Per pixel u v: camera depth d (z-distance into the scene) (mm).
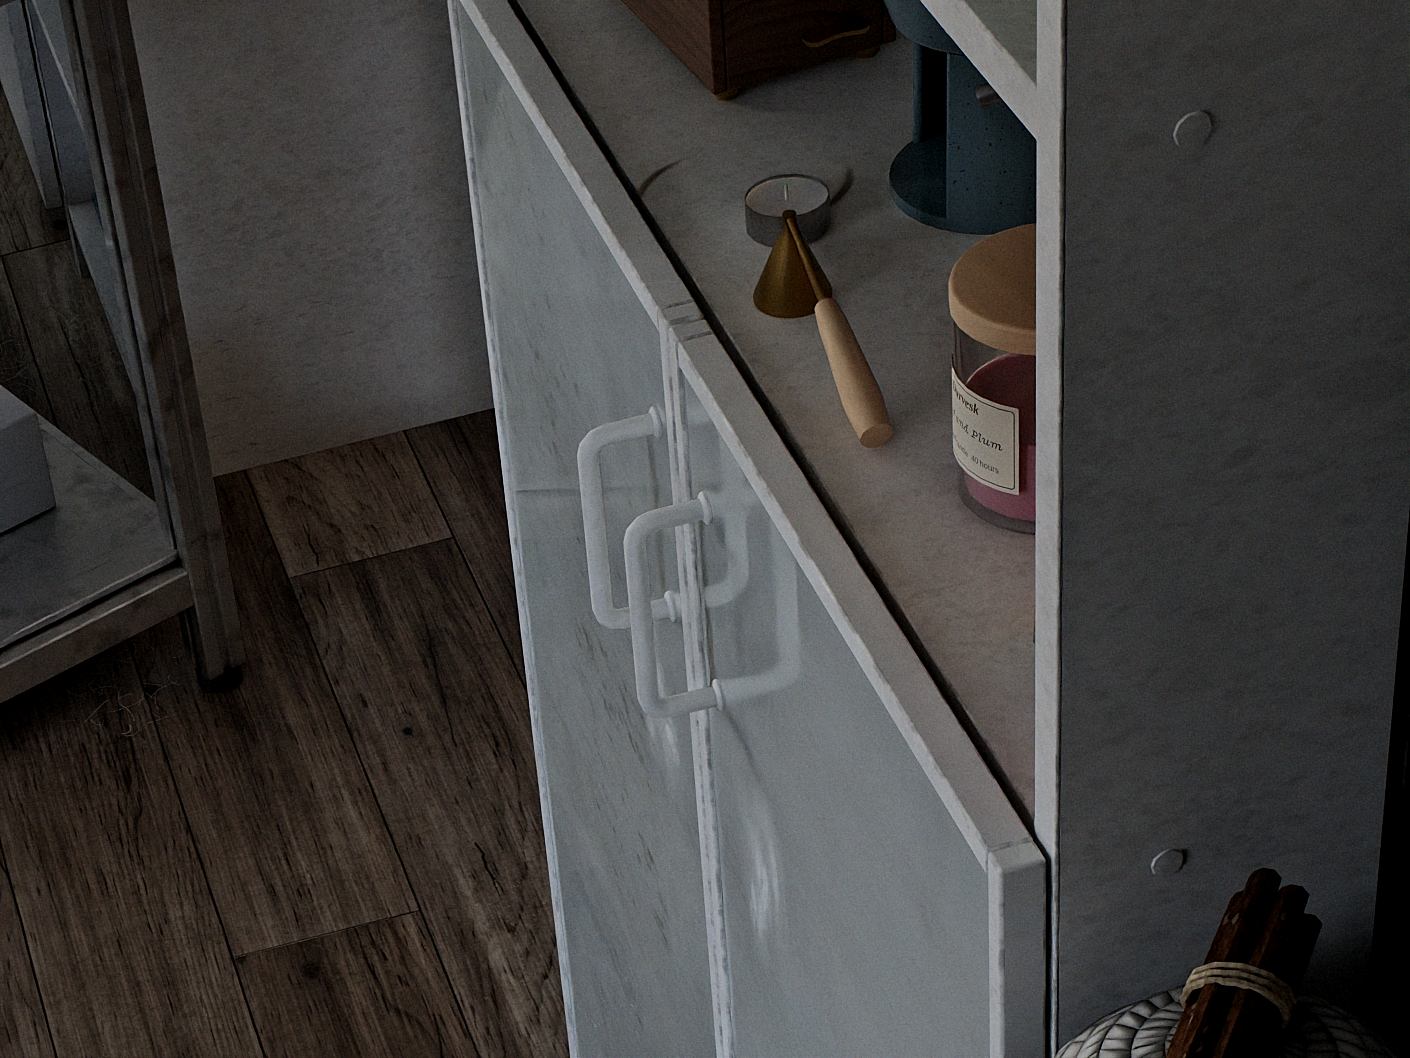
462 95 1896
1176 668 1213
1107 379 1131
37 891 3018
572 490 1879
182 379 2975
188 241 3278
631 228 1622
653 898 1943
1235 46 1063
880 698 1360
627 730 1895
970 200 1572
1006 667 1352
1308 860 1284
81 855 3045
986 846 1271
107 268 3597
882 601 1387
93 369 3627
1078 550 1172
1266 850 1277
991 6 1136
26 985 2930
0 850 3067
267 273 3316
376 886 2955
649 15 1745
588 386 1769
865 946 1492
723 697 1639
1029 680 1344
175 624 3275
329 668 3188
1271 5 1056
